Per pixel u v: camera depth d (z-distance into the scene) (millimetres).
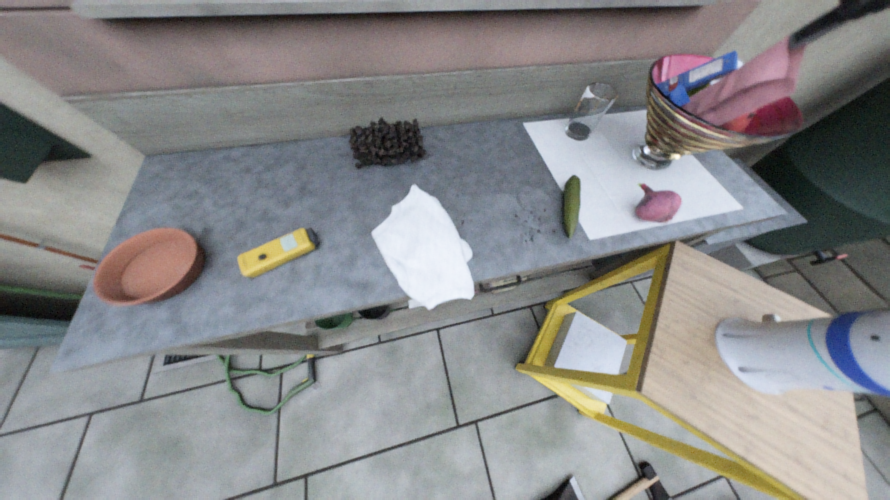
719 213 515
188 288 373
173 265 380
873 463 1057
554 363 934
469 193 497
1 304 844
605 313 1290
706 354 459
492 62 490
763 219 530
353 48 415
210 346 469
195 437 951
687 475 993
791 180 909
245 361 1082
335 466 941
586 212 493
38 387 991
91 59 353
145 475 892
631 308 1312
